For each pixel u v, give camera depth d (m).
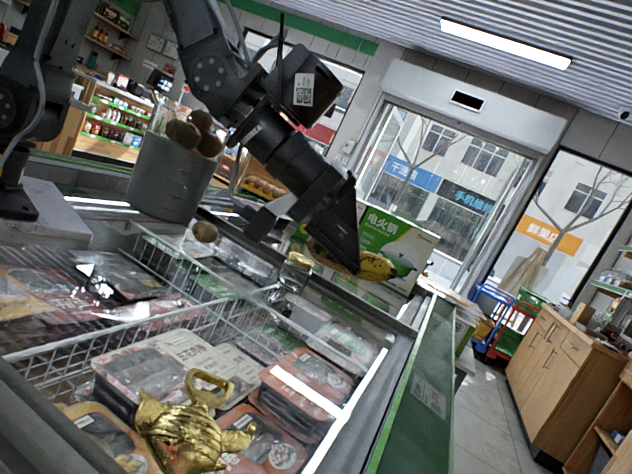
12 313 0.625
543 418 2.505
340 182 0.409
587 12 2.763
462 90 4.347
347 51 5.099
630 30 2.765
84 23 0.484
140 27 6.251
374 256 0.453
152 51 6.173
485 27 3.551
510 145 4.400
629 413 2.242
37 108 0.479
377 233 1.327
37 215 0.489
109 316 0.814
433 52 4.653
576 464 2.333
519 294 4.220
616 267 4.042
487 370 3.925
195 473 0.257
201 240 0.747
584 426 2.385
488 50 3.994
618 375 2.324
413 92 4.527
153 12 6.161
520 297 4.116
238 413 0.641
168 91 5.464
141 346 0.610
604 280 3.471
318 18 5.230
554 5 2.844
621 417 2.255
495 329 4.028
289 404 0.664
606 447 2.226
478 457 2.214
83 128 4.440
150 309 0.821
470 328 1.541
